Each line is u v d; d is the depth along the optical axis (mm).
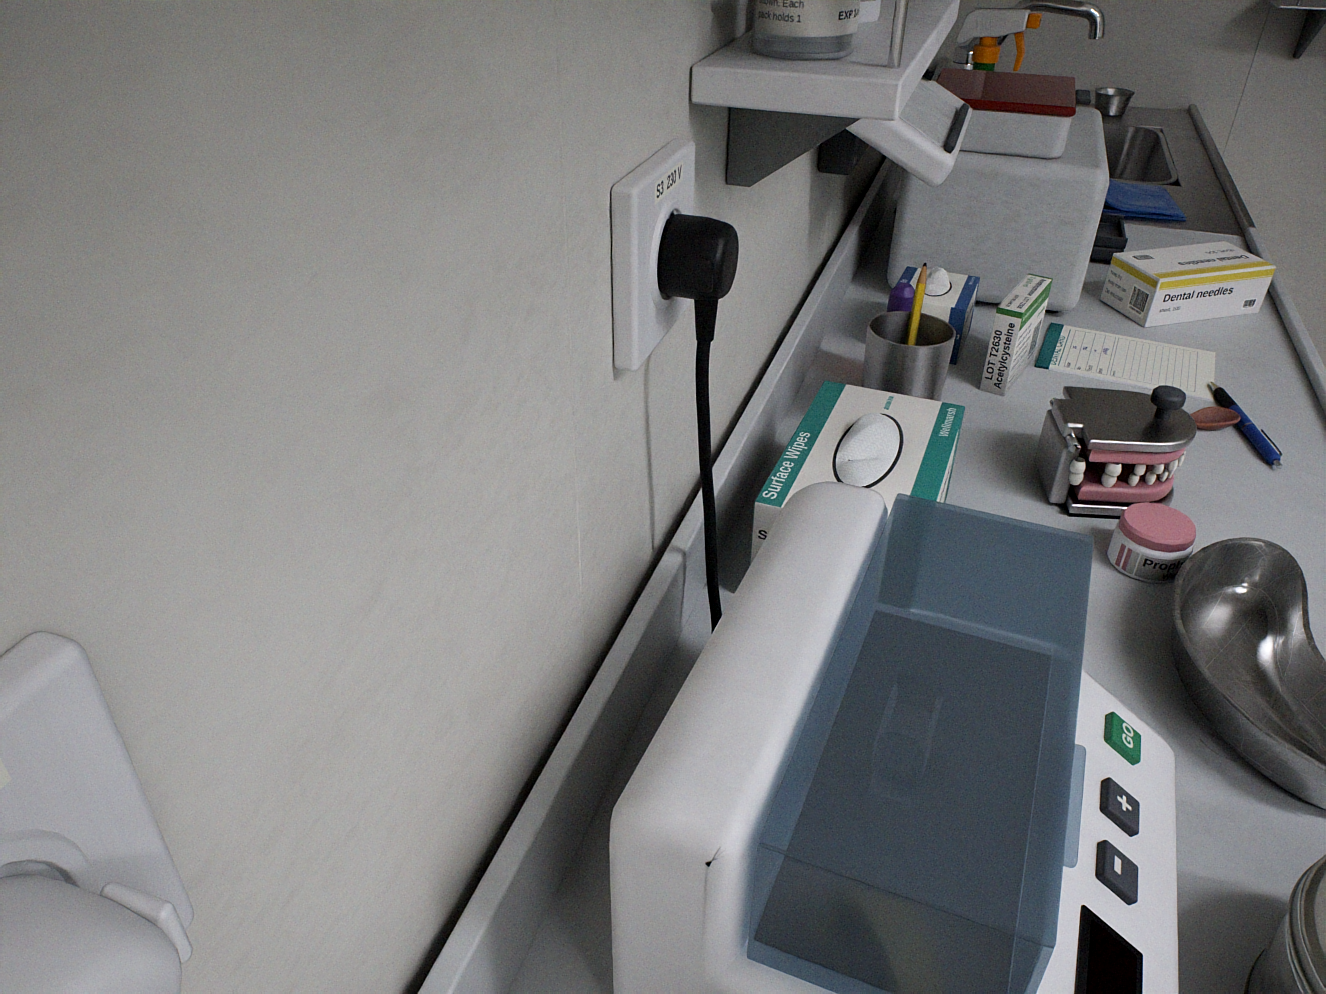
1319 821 489
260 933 267
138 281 187
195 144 194
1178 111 1763
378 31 242
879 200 1183
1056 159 935
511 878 390
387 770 319
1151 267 975
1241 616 615
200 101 193
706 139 525
